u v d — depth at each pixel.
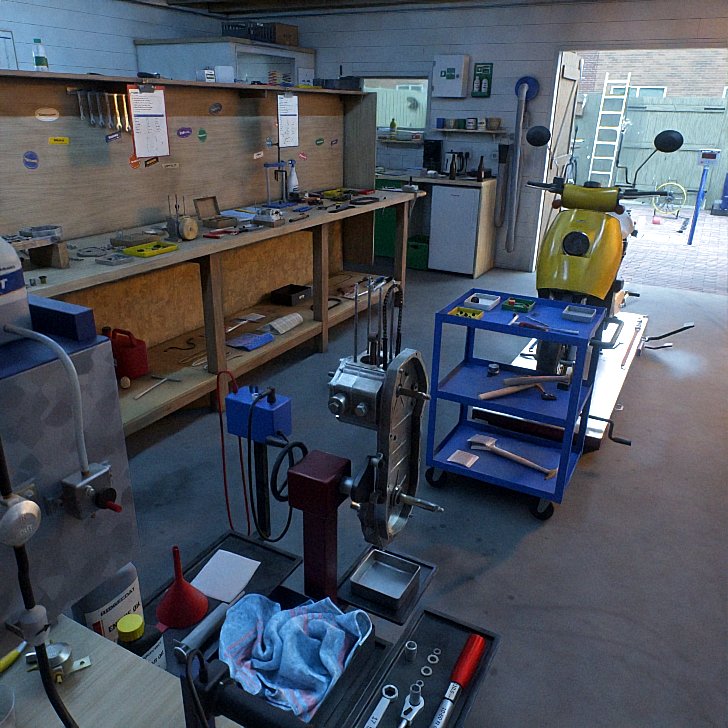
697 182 10.624
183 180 3.552
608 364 3.612
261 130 4.066
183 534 2.379
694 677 1.824
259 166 4.119
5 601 0.629
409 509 1.355
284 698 0.997
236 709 0.690
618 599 2.109
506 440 2.830
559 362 3.019
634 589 2.155
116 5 5.754
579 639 1.946
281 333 3.810
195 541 2.342
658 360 4.151
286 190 4.433
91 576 0.724
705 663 1.871
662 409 3.467
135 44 5.995
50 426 0.636
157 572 2.184
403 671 1.123
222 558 1.389
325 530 1.168
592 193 3.016
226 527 2.423
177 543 2.329
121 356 3.099
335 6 6.397
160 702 0.810
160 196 3.426
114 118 3.071
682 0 5.039
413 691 1.034
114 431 0.712
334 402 1.148
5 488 0.567
